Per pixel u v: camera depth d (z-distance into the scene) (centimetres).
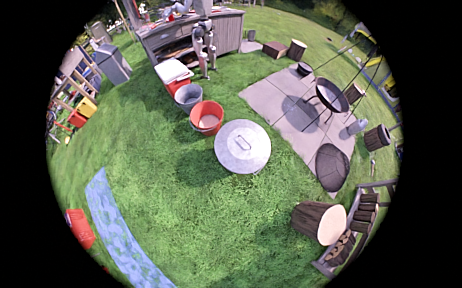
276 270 54.9
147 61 173.0
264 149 62.9
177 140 105.0
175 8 56.9
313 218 53.9
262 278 51.1
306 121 119.0
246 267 59.3
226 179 95.1
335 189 81.7
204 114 111.0
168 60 102.9
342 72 184.0
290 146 106.2
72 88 192.1
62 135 108.5
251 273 56.2
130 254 56.6
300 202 84.1
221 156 62.2
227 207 83.1
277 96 132.9
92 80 144.8
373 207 43.9
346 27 792.7
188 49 121.1
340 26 858.8
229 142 63.2
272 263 59.7
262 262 59.3
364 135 109.9
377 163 86.9
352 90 118.3
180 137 106.3
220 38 126.8
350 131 108.9
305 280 43.1
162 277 49.3
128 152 99.3
